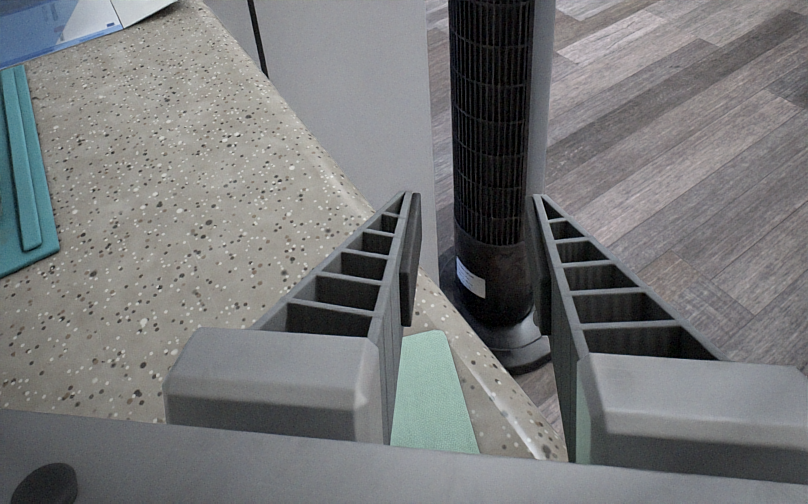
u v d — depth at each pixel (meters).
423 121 0.833
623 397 0.073
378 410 0.084
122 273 0.271
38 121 0.370
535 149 0.959
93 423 0.072
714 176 1.454
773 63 1.790
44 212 0.302
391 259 0.115
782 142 1.526
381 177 0.832
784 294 1.191
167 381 0.080
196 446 0.069
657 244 1.311
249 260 0.271
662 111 1.660
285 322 0.101
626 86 1.762
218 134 0.344
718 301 1.191
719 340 1.127
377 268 0.116
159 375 0.230
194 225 0.290
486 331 1.148
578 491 0.061
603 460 0.071
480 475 0.064
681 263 1.268
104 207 0.305
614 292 0.101
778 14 2.001
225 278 0.264
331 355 0.082
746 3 2.073
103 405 0.223
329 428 0.076
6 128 0.362
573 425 0.091
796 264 1.242
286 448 0.068
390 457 0.066
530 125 0.930
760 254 1.269
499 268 1.072
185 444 0.069
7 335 0.250
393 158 0.830
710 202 1.391
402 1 0.733
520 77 0.898
